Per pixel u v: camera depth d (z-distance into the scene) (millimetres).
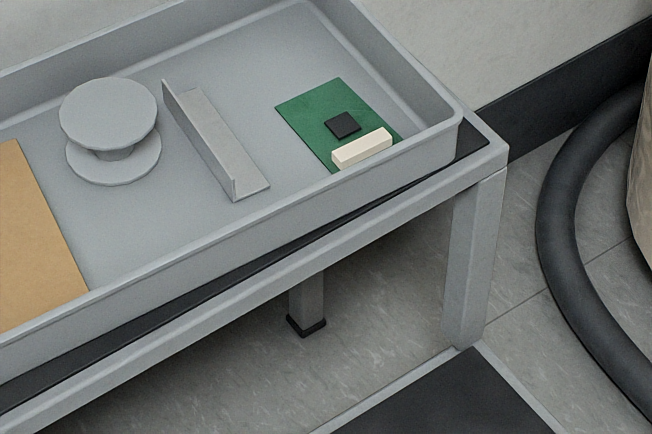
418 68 884
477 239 956
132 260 840
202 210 863
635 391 1237
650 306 1322
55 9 950
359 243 871
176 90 923
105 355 805
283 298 1325
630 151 1436
